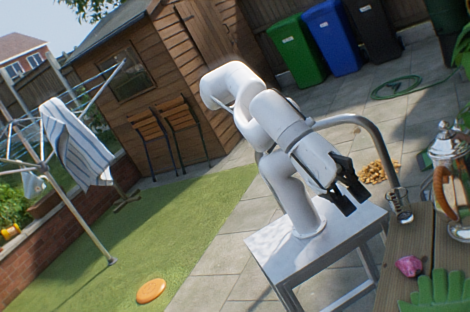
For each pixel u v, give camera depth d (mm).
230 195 3546
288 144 785
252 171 3808
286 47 5294
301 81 5502
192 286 2541
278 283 1167
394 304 650
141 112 4718
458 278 617
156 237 3482
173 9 4399
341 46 4991
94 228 4501
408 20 4926
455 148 617
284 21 5121
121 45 4361
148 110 4648
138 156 5243
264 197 3202
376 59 4890
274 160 1224
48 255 4140
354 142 3297
